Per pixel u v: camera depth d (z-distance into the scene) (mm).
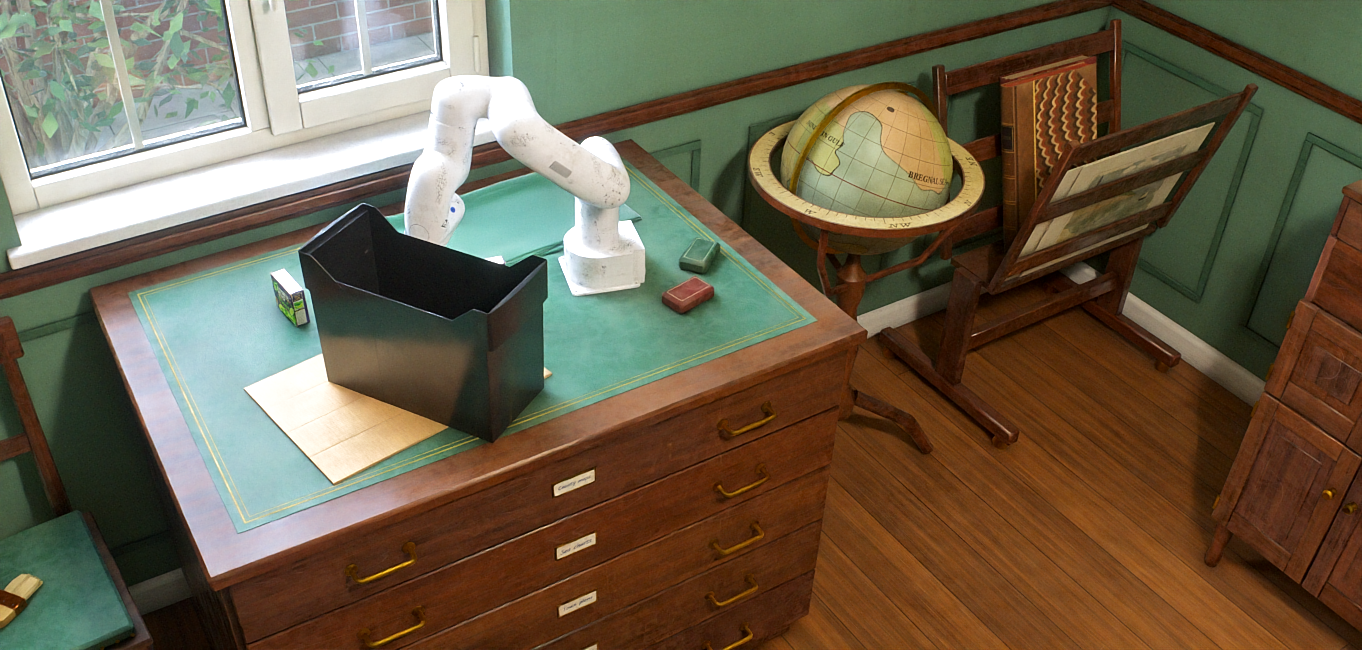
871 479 3211
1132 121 3566
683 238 2464
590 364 2137
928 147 2613
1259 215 3289
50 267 2239
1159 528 3086
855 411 3427
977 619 2842
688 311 2267
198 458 1923
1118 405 3473
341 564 1871
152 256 2341
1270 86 3138
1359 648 2779
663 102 2813
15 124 2215
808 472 2409
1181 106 3401
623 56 2696
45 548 2316
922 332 3727
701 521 2310
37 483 2474
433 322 1866
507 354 1914
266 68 2372
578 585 2212
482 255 2387
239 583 1781
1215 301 3505
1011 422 3404
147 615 2783
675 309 2258
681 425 2125
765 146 2824
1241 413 3456
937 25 3166
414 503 1862
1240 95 3061
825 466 2435
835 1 2937
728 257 2413
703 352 2171
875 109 2611
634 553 2249
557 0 2531
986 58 3336
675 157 2933
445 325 1856
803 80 3007
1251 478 2759
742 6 2796
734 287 2332
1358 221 2358
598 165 2072
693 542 2329
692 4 2719
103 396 2453
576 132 2718
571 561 2164
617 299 2292
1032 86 3128
